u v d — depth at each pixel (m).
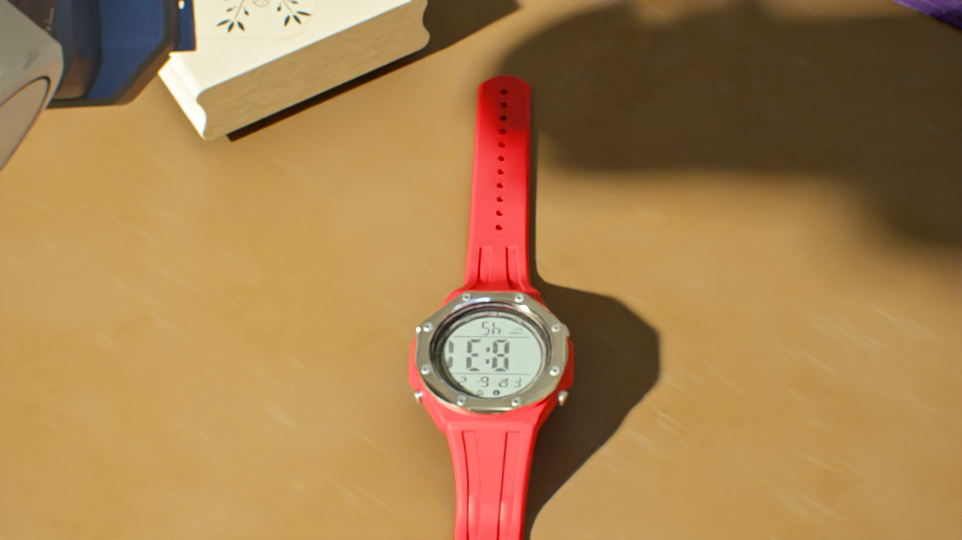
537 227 0.803
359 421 0.757
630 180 0.814
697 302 0.782
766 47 0.850
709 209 0.806
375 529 0.733
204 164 0.825
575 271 0.791
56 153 0.830
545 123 0.831
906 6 0.860
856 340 0.771
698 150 0.822
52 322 0.785
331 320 0.782
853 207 0.804
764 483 0.739
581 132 0.828
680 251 0.795
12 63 0.395
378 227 0.805
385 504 0.738
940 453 0.743
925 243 0.794
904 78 0.839
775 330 0.774
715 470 0.742
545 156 0.822
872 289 0.783
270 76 0.816
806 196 0.808
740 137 0.825
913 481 0.737
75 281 0.795
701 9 0.862
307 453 0.751
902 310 0.778
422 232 0.803
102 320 0.785
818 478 0.739
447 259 0.796
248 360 0.773
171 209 0.813
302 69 0.822
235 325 0.782
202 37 0.818
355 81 0.846
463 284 0.789
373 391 0.764
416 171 0.820
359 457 0.749
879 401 0.756
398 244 0.801
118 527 0.736
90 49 0.572
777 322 0.776
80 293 0.792
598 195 0.811
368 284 0.791
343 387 0.766
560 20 0.861
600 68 0.846
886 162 0.816
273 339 0.778
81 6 0.563
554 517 0.733
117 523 0.737
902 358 0.766
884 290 0.783
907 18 0.857
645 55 0.850
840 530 0.728
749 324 0.776
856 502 0.733
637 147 0.823
